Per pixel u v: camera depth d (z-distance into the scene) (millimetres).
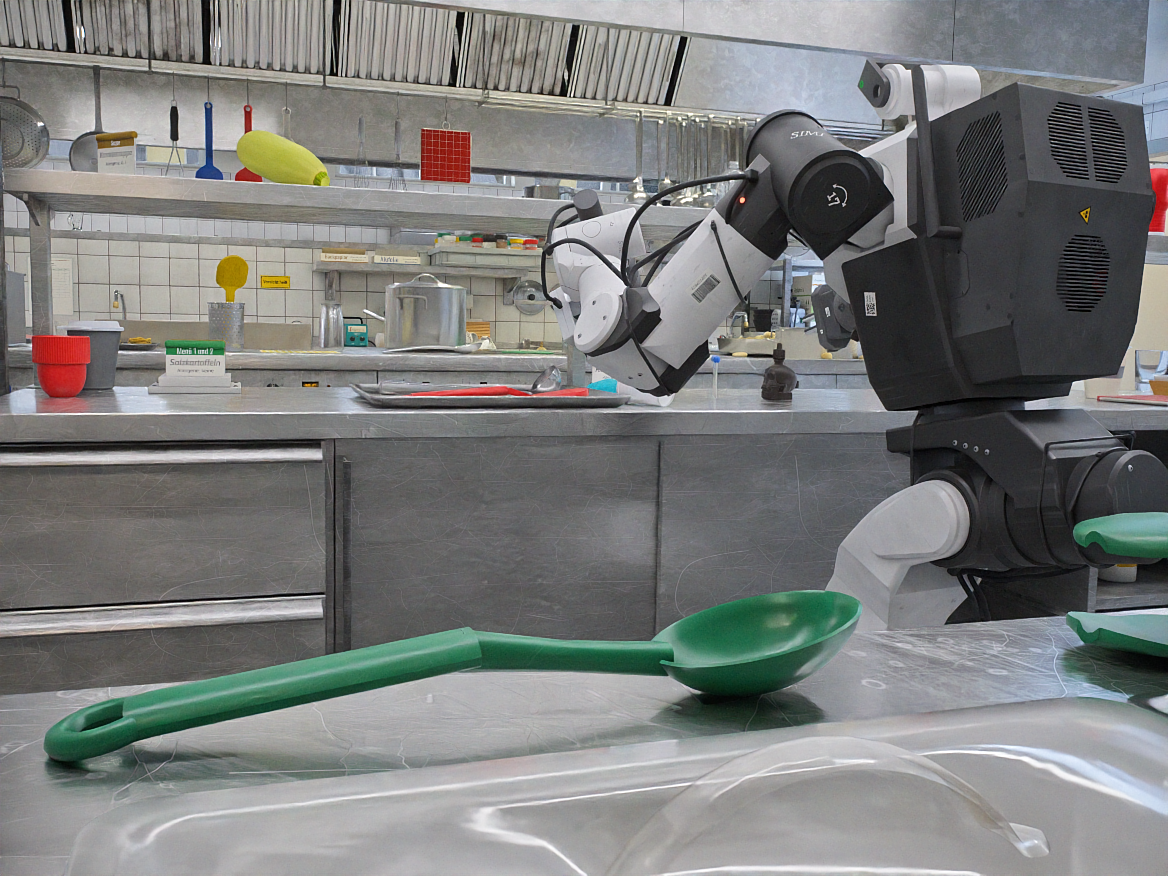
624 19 3356
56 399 1725
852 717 364
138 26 4257
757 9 3488
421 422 1631
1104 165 1124
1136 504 1061
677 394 2218
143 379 3157
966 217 1131
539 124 6530
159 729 318
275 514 1603
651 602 1828
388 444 1643
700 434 1774
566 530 1769
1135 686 403
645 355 1252
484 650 351
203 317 6023
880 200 1118
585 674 404
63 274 5784
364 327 6135
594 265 1392
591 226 1458
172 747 327
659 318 1201
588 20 3323
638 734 345
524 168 6486
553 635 1780
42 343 1734
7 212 9741
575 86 4838
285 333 3635
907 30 3661
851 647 446
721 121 4655
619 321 1224
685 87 4956
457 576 1720
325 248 5971
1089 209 1112
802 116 1182
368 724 349
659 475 1809
